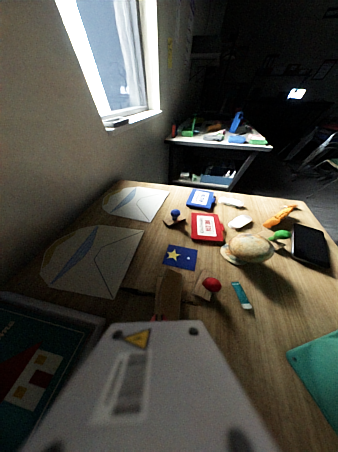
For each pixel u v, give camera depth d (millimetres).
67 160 282
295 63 2724
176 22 603
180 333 74
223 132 935
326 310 200
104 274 230
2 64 166
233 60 1569
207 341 67
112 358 57
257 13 2331
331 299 211
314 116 3397
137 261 253
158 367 52
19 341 165
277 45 2578
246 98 3243
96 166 368
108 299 207
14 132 192
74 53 240
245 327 185
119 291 215
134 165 589
